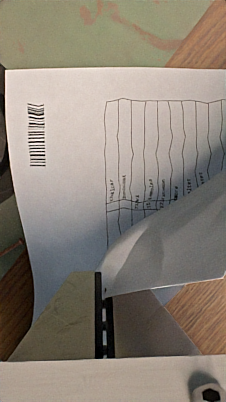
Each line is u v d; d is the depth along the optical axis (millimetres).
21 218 348
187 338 146
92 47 353
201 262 133
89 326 151
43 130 325
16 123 326
